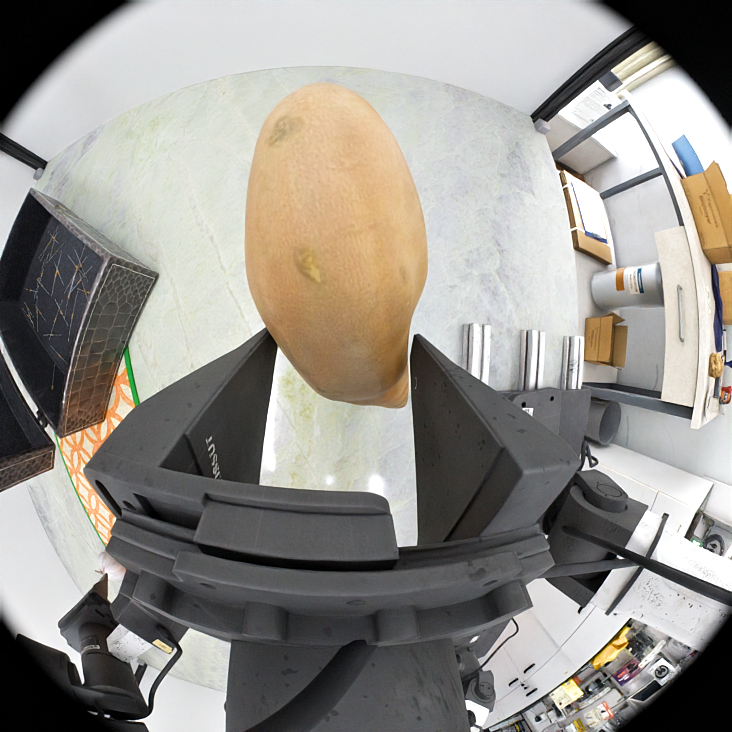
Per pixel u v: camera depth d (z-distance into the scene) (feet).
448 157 0.733
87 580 0.687
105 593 0.387
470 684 0.581
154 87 0.444
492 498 0.172
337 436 0.782
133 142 0.552
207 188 0.650
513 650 2.836
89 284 0.595
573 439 0.808
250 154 0.654
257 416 0.288
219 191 0.658
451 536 0.223
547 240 0.808
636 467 2.299
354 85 0.654
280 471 0.772
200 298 0.692
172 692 0.628
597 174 3.114
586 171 3.358
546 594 2.815
